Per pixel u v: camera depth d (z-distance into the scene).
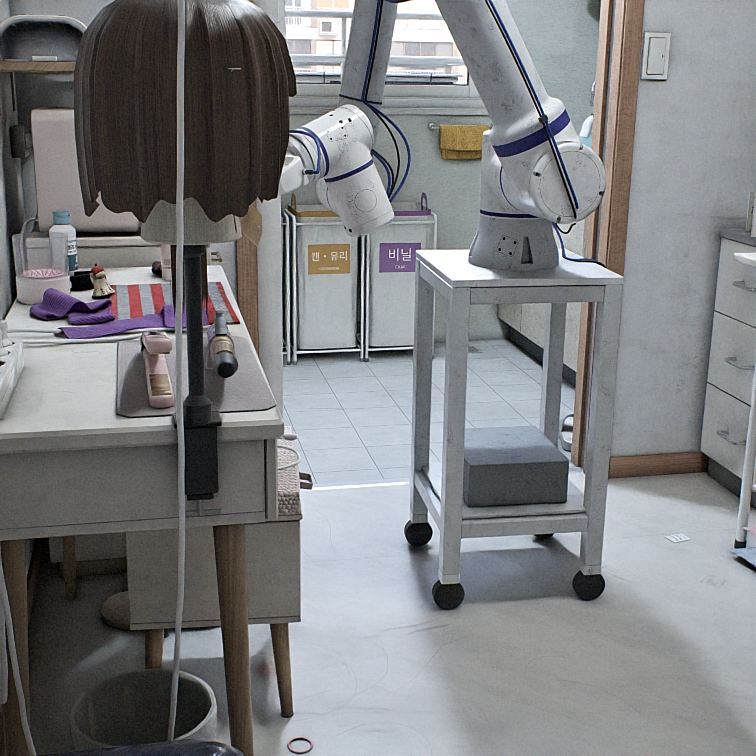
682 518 2.911
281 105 1.156
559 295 2.231
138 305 1.918
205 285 1.357
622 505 2.993
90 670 2.137
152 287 2.074
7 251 2.298
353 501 2.993
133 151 1.109
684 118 2.943
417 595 2.462
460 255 2.473
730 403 3.020
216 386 1.441
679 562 2.648
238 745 1.481
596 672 2.156
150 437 1.286
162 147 1.098
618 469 3.187
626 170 2.938
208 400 1.277
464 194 4.627
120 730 1.677
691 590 2.505
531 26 4.491
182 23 0.993
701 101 2.940
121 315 1.839
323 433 3.550
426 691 2.081
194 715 1.669
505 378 4.219
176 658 1.173
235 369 1.354
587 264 2.380
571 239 3.925
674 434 3.205
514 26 2.015
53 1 2.541
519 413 3.788
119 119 1.104
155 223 1.184
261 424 1.312
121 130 1.107
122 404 1.358
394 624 2.331
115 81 1.096
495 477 2.385
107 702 1.653
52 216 2.281
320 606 2.405
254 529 1.869
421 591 2.481
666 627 2.335
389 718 1.993
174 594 1.885
